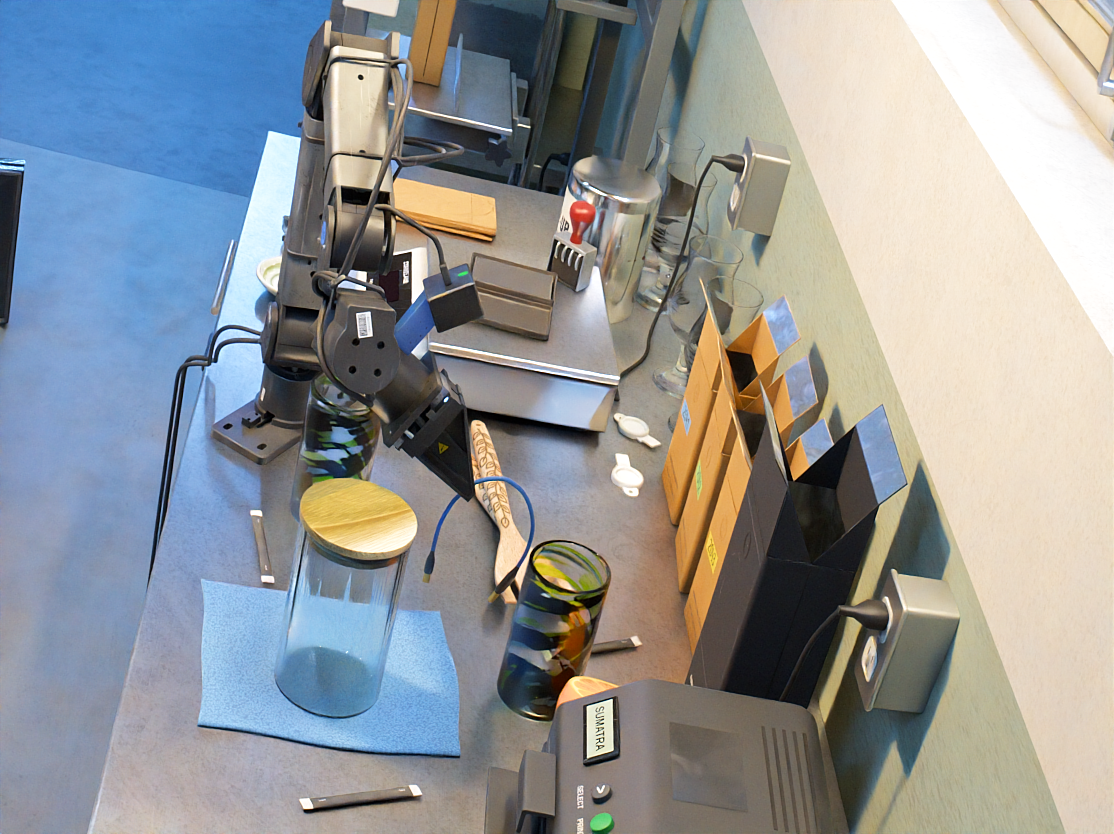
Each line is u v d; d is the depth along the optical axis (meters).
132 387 3.556
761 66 2.499
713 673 1.528
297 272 1.831
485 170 3.862
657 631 1.727
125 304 3.851
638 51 3.612
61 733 2.583
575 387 2.022
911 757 1.404
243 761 1.413
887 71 1.897
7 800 2.415
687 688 1.383
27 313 3.703
